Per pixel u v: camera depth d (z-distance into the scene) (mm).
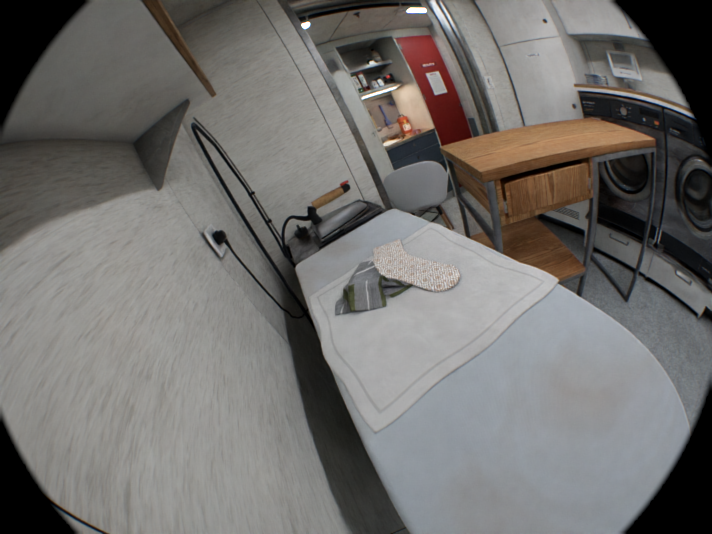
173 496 96
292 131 901
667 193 337
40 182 70
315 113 896
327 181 1047
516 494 126
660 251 499
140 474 85
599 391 149
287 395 478
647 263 638
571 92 701
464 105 2191
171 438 147
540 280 323
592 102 574
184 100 309
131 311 192
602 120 587
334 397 810
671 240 394
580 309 243
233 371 345
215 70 655
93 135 161
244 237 938
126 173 262
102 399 98
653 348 437
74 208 131
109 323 150
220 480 161
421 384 300
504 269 384
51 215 92
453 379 284
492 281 379
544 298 297
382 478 215
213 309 400
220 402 263
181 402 195
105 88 107
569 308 257
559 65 633
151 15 63
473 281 402
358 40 1594
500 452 177
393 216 757
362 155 1043
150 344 200
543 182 529
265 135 871
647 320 554
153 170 344
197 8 400
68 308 100
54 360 65
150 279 255
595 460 93
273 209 1018
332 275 632
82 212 146
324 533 204
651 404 72
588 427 129
